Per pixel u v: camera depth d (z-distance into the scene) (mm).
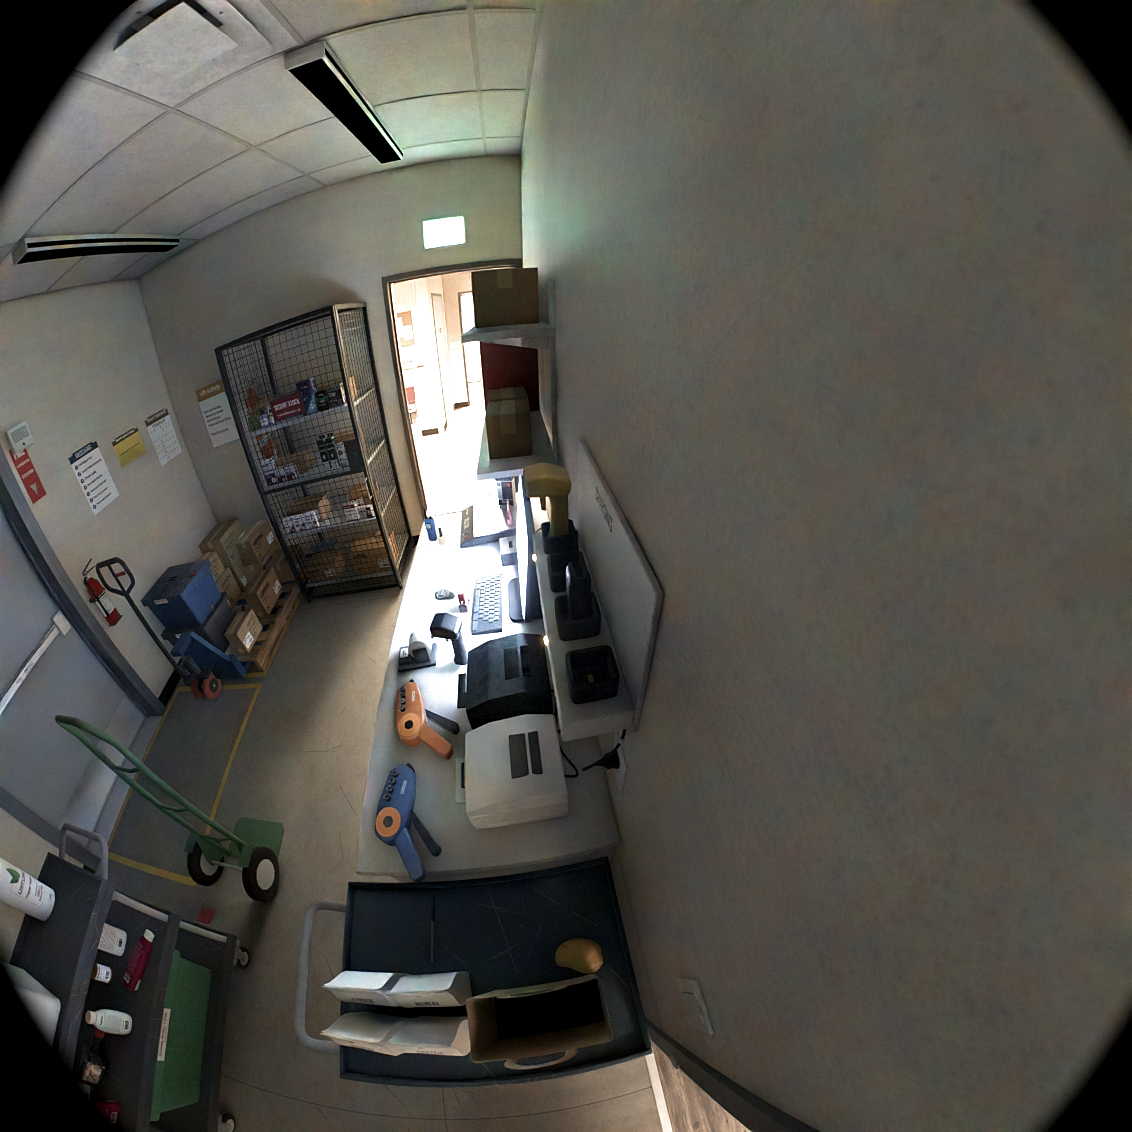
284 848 1281
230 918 938
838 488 143
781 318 157
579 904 717
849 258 105
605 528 581
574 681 539
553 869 760
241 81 408
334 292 1950
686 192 209
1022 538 62
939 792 90
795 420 165
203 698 1805
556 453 1190
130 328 1241
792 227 129
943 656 94
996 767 68
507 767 739
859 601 137
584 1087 744
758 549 215
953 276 65
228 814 1313
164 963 436
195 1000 498
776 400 177
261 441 2037
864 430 122
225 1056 486
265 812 1389
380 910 654
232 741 1647
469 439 5482
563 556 717
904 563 111
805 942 157
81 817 782
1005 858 57
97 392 1061
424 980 480
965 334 68
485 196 1870
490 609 1301
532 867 820
